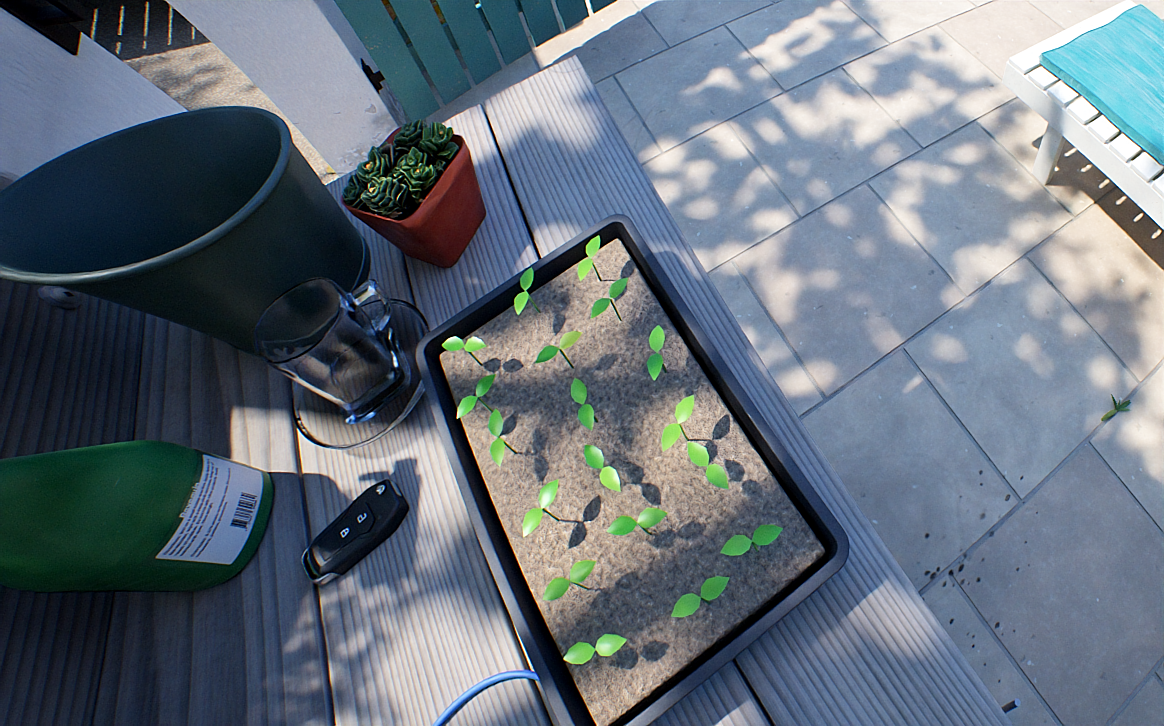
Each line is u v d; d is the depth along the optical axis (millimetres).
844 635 384
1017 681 1089
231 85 1947
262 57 1373
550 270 476
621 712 316
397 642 356
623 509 382
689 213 1671
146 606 360
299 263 428
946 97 1964
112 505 309
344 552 371
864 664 374
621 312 460
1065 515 1272
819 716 355
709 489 393
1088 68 1535
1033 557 1224
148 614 357
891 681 368
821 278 1574
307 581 371
